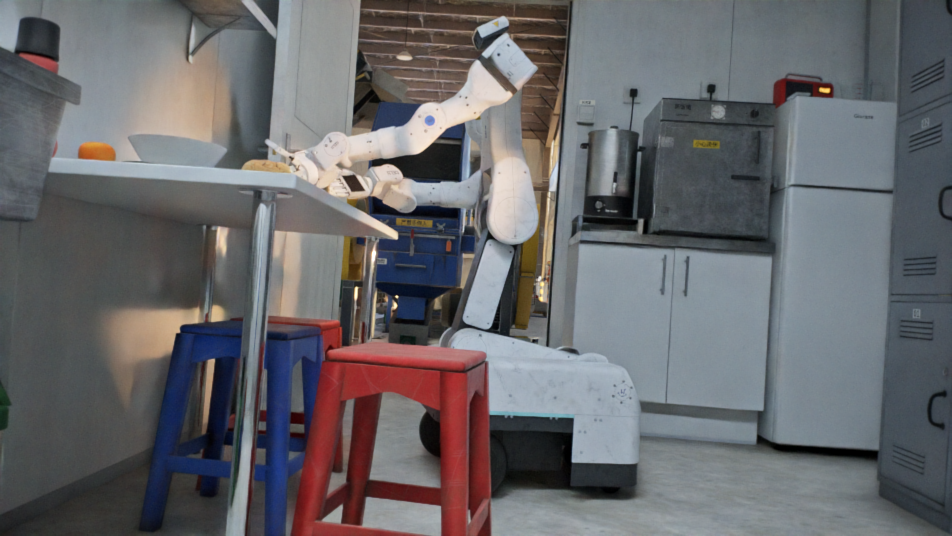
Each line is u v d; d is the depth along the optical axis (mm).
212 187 1277
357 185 2420
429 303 5438
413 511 1889
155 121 2097
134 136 1451
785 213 3077
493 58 2052
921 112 2272
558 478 2330
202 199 1510
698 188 3193
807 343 2992
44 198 1612
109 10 1816
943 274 2101
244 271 2893
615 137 3355
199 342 1649
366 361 1276
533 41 24778
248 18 2277
